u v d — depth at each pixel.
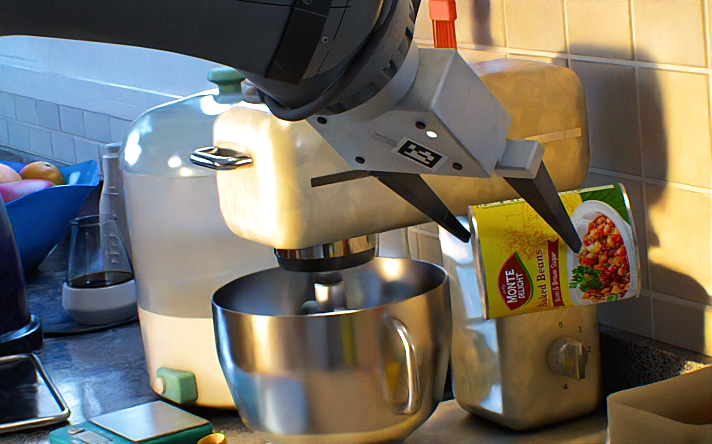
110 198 2.509
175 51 0.998
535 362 1.727
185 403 2.025
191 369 2.004
